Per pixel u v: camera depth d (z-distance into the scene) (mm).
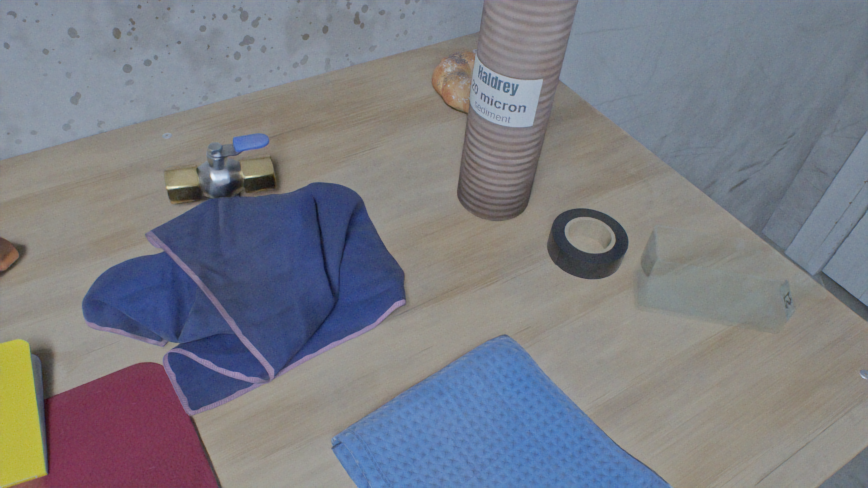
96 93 592
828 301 539
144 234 534
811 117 1539
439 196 589
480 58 481
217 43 623
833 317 527
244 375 451
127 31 571
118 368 450
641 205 601
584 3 863
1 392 409
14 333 463
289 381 453
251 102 662
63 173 574
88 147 599
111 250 520
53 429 412
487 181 541
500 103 487
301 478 408
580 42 910
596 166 634
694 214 598
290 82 691
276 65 674
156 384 438
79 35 552
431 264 534
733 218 598
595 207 595
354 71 713
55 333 465
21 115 569
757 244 578
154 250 523
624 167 636
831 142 1634
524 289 524
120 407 425
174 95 634
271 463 413
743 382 480
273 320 466
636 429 448
